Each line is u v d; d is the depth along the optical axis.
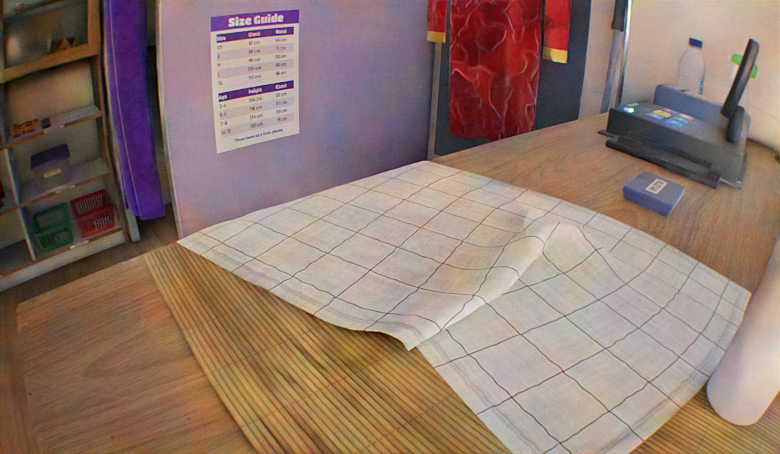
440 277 0.312
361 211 0.397
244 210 1.436
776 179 0.646
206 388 0.217
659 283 0.312
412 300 0.282
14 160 1.589
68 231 1.897
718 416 0.191
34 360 0.207
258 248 0.336
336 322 0.265
